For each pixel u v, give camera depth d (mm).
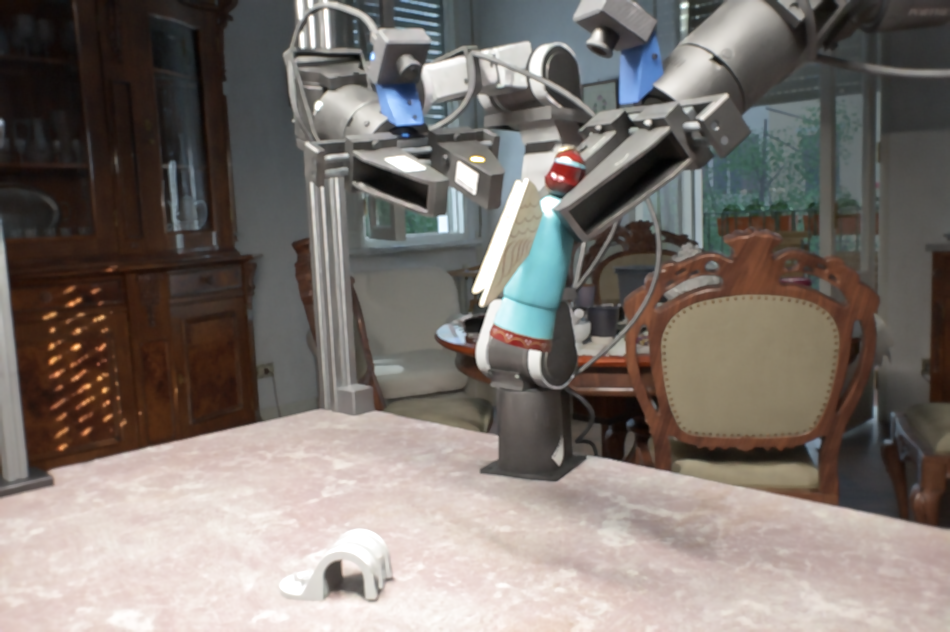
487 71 829
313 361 5159
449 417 2728
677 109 476
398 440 1076
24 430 3538
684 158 488
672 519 766
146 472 985
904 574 635
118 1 3743
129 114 3823
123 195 3805
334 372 1238
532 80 855
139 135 3873
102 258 3777
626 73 520
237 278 4372
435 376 3965
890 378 4341
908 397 4291
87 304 3689
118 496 901
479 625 585
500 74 835
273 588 659
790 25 512
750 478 2109
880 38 4194
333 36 1207
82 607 640
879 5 531
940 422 2447
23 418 3533
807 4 498
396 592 642
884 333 2428
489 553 708
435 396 4041
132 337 3817
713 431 2017
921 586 614
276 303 4958
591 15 495
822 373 1924
